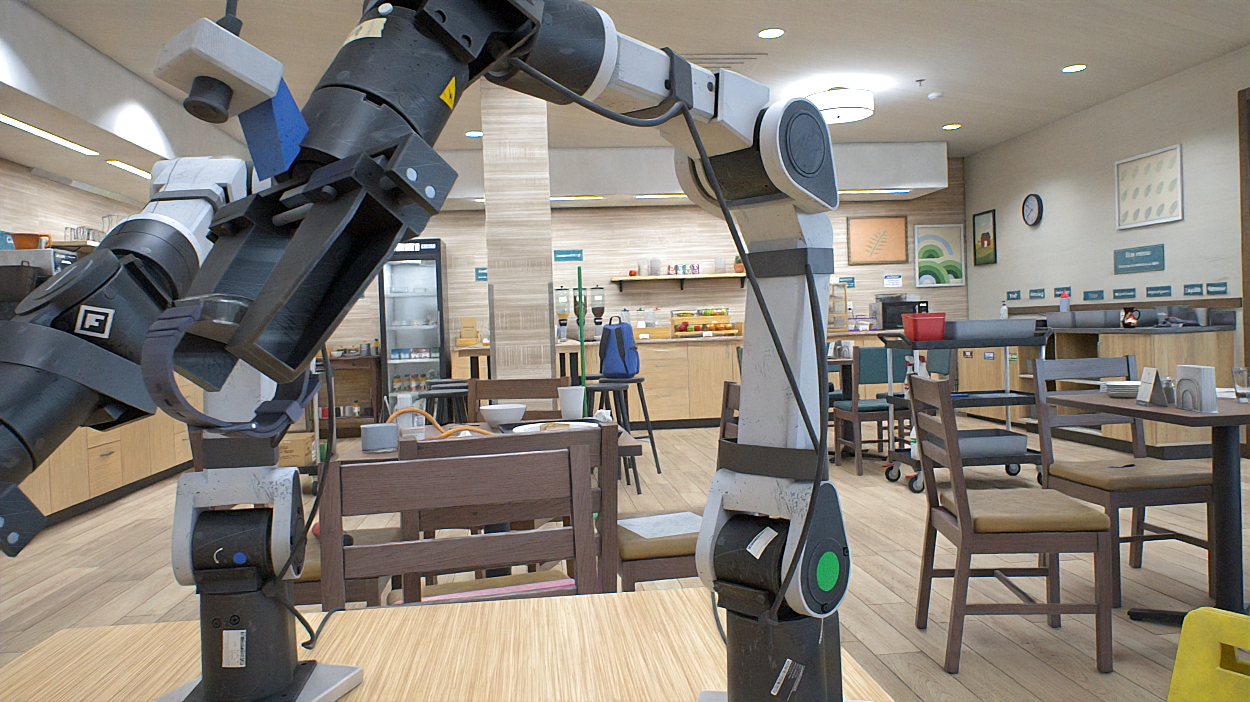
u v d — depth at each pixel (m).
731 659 0.641
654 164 8.802
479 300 9.542
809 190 0.610
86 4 4.579
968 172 9.966
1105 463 3.511
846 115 6.810
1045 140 8.469
